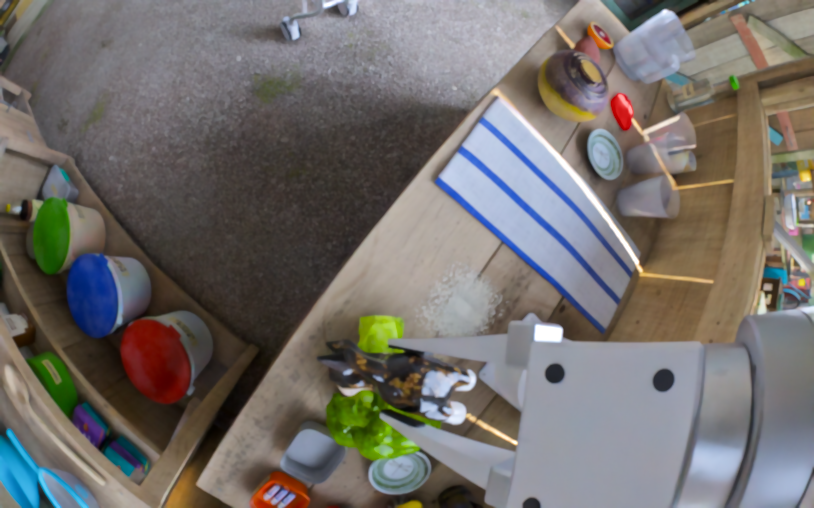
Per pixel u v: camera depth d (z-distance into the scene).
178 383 0.727
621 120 0.504
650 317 0.466
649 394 0.059
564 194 0.472
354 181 1.205
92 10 0.650
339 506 0.397
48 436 0.170
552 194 0.466
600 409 0.068
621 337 0.499
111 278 0.654
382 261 0.404
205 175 1.040
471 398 0.446
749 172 0.348
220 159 1.054
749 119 0.373
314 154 1.158
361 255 0.397
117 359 0.829
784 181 3.257
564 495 0.065
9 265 0.324
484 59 1.335
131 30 0.818
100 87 0.809
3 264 0.302
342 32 1.151
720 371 0.050
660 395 0.057
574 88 0.361
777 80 0.300
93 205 0.811
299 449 0.377
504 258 0.450
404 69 1.235
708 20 0.724
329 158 1.174
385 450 0.277
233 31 1.011
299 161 1.144
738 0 0.482
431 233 0.420
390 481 0.407
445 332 0.428
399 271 0.410
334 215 1.190
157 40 0.890
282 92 1.105
